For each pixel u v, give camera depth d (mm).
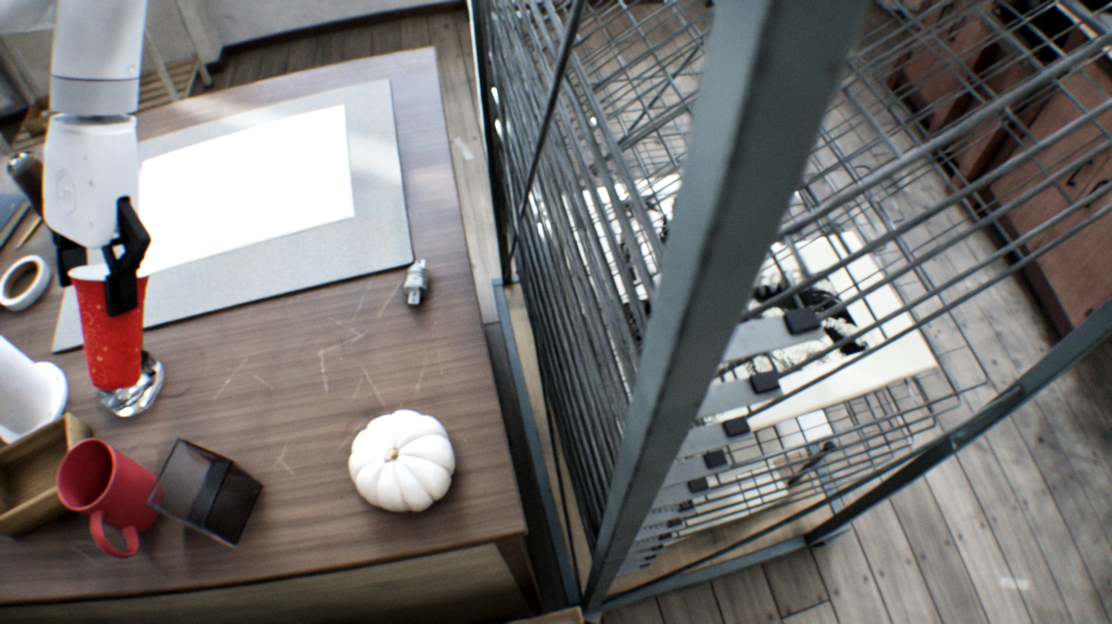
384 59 1045
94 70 353
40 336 678
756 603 1351
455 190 851
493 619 1313
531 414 1476
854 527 1461
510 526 589
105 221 394
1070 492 1500
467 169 2153
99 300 433
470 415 657
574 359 875
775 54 128
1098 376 1741
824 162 2265
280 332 705
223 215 806
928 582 1370
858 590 1365
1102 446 1587
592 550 1046
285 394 658
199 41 2383
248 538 559
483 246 1949
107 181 386
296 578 569
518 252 1323
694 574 1265
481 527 587
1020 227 1909
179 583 523
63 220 398
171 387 652
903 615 1323
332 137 905
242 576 536
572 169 530
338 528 575
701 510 1334
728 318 228
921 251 2024
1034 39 1607
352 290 746
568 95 464
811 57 131
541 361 930
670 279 225
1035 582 1351
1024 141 1825
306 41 2674
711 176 169
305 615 768
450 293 749
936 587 1361
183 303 716
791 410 766
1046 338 1827
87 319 436
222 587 541
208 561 540
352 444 629
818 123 150
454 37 2677
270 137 906
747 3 126
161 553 538
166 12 2205
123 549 534
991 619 1302
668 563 1283
